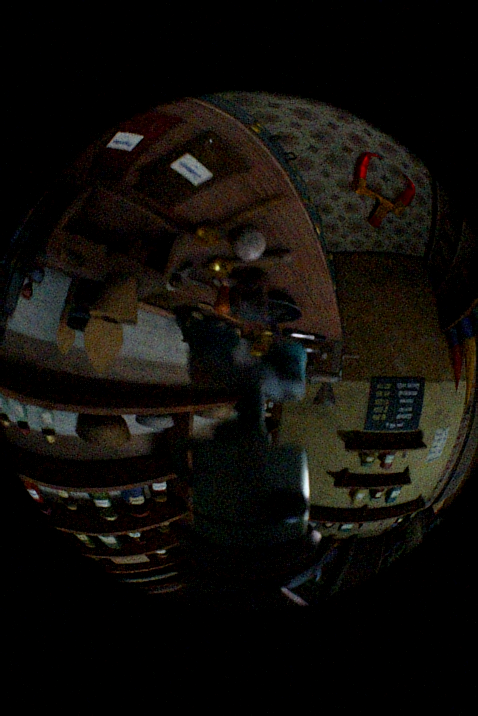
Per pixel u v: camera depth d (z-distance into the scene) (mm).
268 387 99
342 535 695
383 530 431
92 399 341
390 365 927
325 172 491
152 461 524
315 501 989
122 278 183
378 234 820
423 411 695
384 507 606
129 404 415
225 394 990
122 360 510
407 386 814
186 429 573
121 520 279
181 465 60
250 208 181
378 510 609
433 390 667
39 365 225
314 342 980
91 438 264
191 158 86
